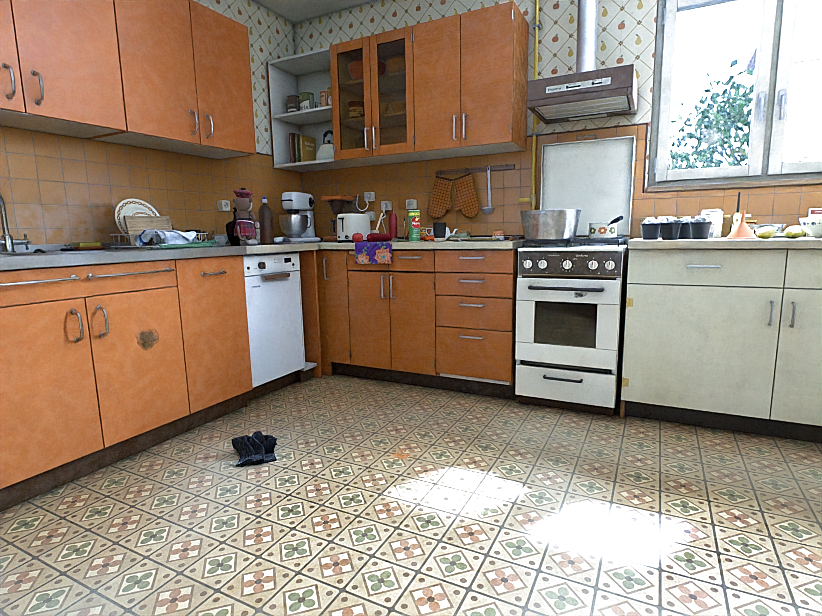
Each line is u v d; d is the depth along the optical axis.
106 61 2.075
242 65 2.740
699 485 1.737
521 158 2.938
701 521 1.523
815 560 1.333
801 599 1.194
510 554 1.387
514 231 3.026
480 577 1.297
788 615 1.146
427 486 1.769
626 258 2.500
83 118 2.006
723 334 2.094
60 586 1.289
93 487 1.804
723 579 1.269
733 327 2.073
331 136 3.532
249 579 1.305
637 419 2.351
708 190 2.519
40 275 1.671
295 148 3.471
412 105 2.855
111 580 1.310
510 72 2.567
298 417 2.463
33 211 2.139
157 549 1.438
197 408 2.288
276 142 3.435
